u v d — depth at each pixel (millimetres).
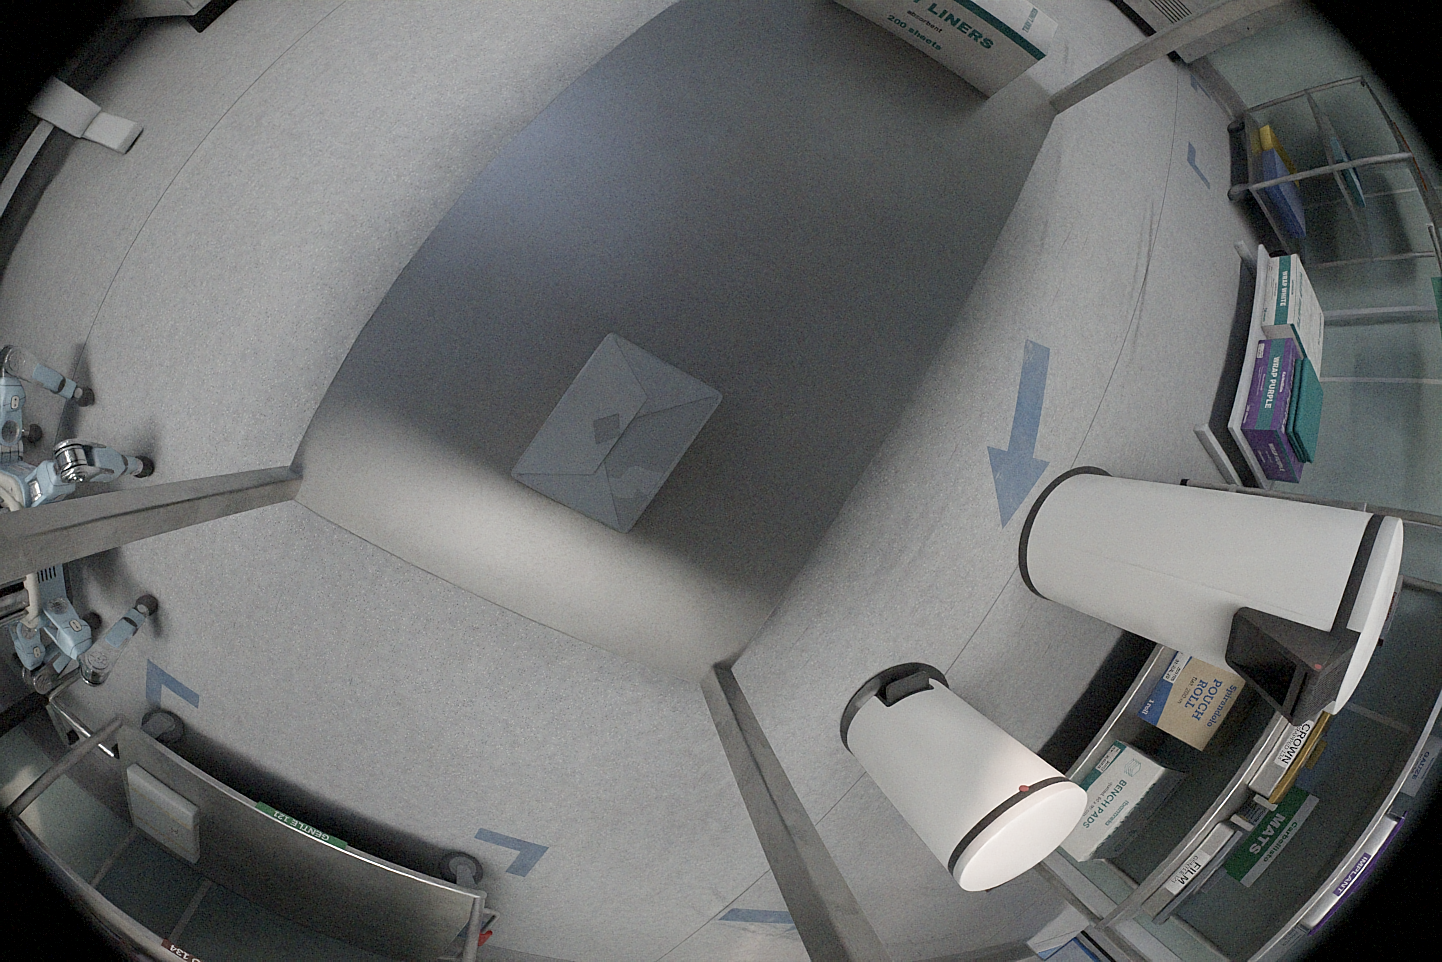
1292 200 878
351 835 725
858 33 527
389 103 572
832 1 510
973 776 600
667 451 523
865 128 554
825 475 607
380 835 739
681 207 525
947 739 697
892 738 771
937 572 901
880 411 611
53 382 384
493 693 755
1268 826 506
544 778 796
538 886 831
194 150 481
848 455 610
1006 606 958
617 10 619
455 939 812
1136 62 413
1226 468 1079
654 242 525
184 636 610
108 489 539
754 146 529
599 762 813
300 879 572
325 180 575
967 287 616
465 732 753
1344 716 540
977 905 1226
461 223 476
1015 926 1387
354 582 683
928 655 929
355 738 709
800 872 272
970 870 494
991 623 955
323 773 700
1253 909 396
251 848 543
